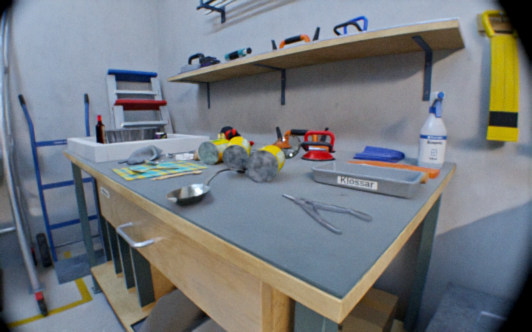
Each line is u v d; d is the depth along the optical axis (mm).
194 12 1753
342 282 228
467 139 797
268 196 484
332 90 1126
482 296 696
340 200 457
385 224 351
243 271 313
